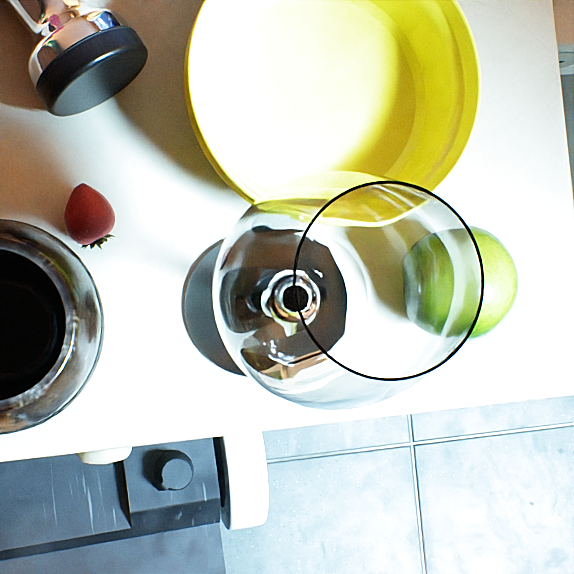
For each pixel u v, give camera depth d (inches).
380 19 21.00
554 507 61.10
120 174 20.16
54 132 19.95
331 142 20.69
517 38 22.02
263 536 57.50
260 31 20.51
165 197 20.32
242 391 20.43
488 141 21.77
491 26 21.92
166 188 20.33
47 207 19.85
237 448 49.57
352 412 20.89
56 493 48.05
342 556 58.35
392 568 58.90
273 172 20.42
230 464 49.46
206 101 19.15
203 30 18.99
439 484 59.74
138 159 20.25
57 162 19.93
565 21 26.43
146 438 20.04
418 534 59.32
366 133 20.85
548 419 61.31
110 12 18.61
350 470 58.70
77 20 18.19
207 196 20.49
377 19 21.02
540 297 21.82
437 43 20.31
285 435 58.04
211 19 19.09
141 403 20.02
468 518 59.99
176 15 20.55
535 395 21.75
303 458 58.26
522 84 21.99
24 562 48.43
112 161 20.15
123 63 18.79
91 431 19.80
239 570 57.13
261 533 57.48
